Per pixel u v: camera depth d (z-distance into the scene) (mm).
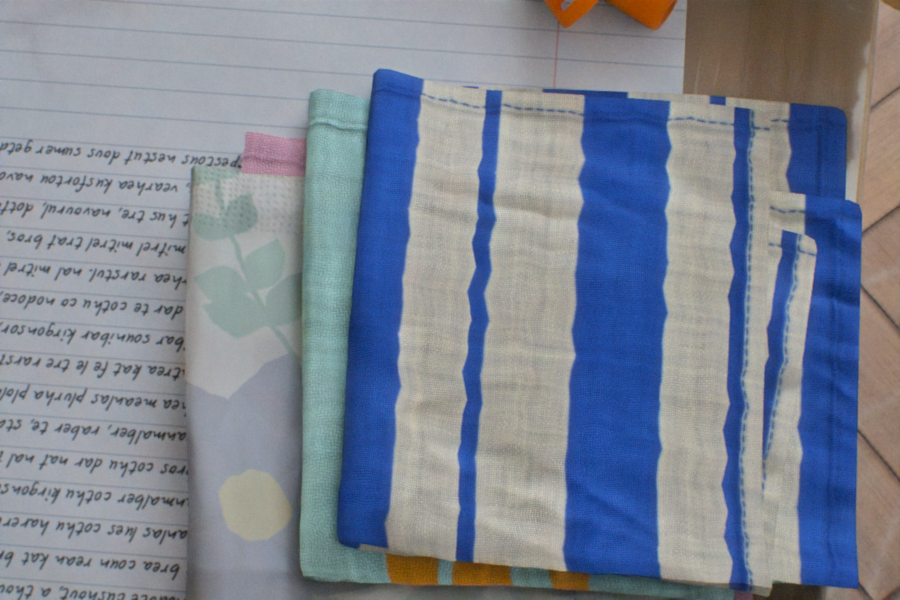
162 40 533
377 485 468
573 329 489
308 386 486
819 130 521
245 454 483
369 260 491
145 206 519
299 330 498
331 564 471
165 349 507
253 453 484
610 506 475
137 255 515
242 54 531
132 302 511
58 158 523
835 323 505
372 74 529
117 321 510
